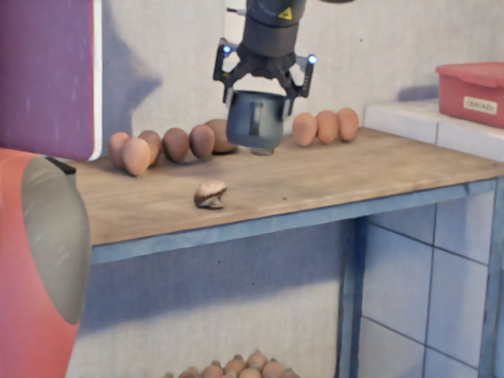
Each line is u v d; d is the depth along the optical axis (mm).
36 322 801
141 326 1850
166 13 1739
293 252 2019
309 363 2110
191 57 1787
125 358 1845
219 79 1459
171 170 1631
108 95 1710
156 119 1774
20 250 806
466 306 1891
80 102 735
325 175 1625
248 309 1985
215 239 1412
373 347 2122
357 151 1803
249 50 1422
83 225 850
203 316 1926
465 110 1895
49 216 827
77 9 719
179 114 1799
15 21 746
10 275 798
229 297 1952
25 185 835
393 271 2044
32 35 741
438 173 1658
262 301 2001
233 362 1845
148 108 1760
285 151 1788
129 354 1848
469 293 1881
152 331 1866
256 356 1871
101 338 1807
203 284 1910
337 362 2156
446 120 1896
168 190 1510
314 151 1794
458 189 1672
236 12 1395
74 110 739
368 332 2130
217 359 1968
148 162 1571
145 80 1744
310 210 1499
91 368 1808
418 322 2002
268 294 2006
